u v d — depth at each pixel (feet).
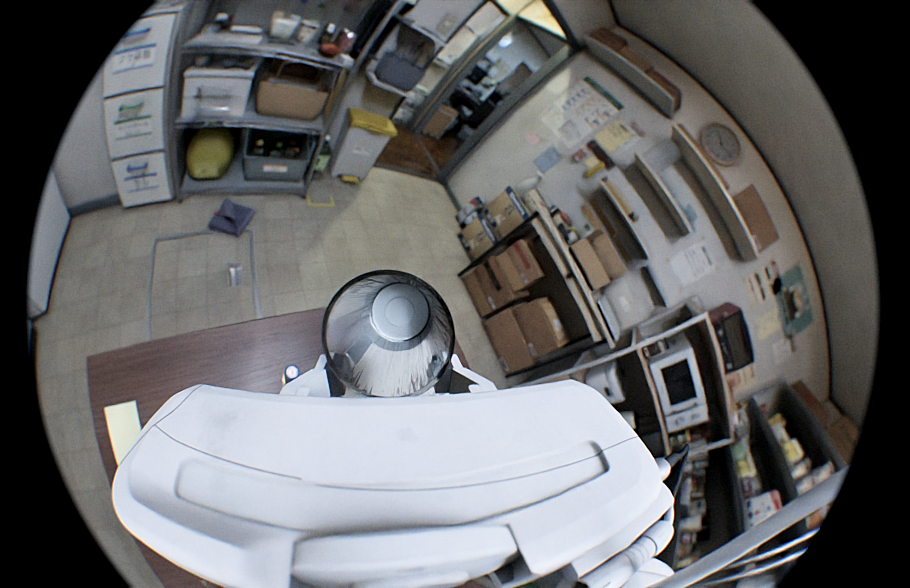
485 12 4.528
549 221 3.980
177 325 1.762
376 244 4.561
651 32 1.775
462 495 0.178
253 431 0.182
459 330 5.007
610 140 3.885
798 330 1.439
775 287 1.898
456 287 5.556
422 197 6.362
